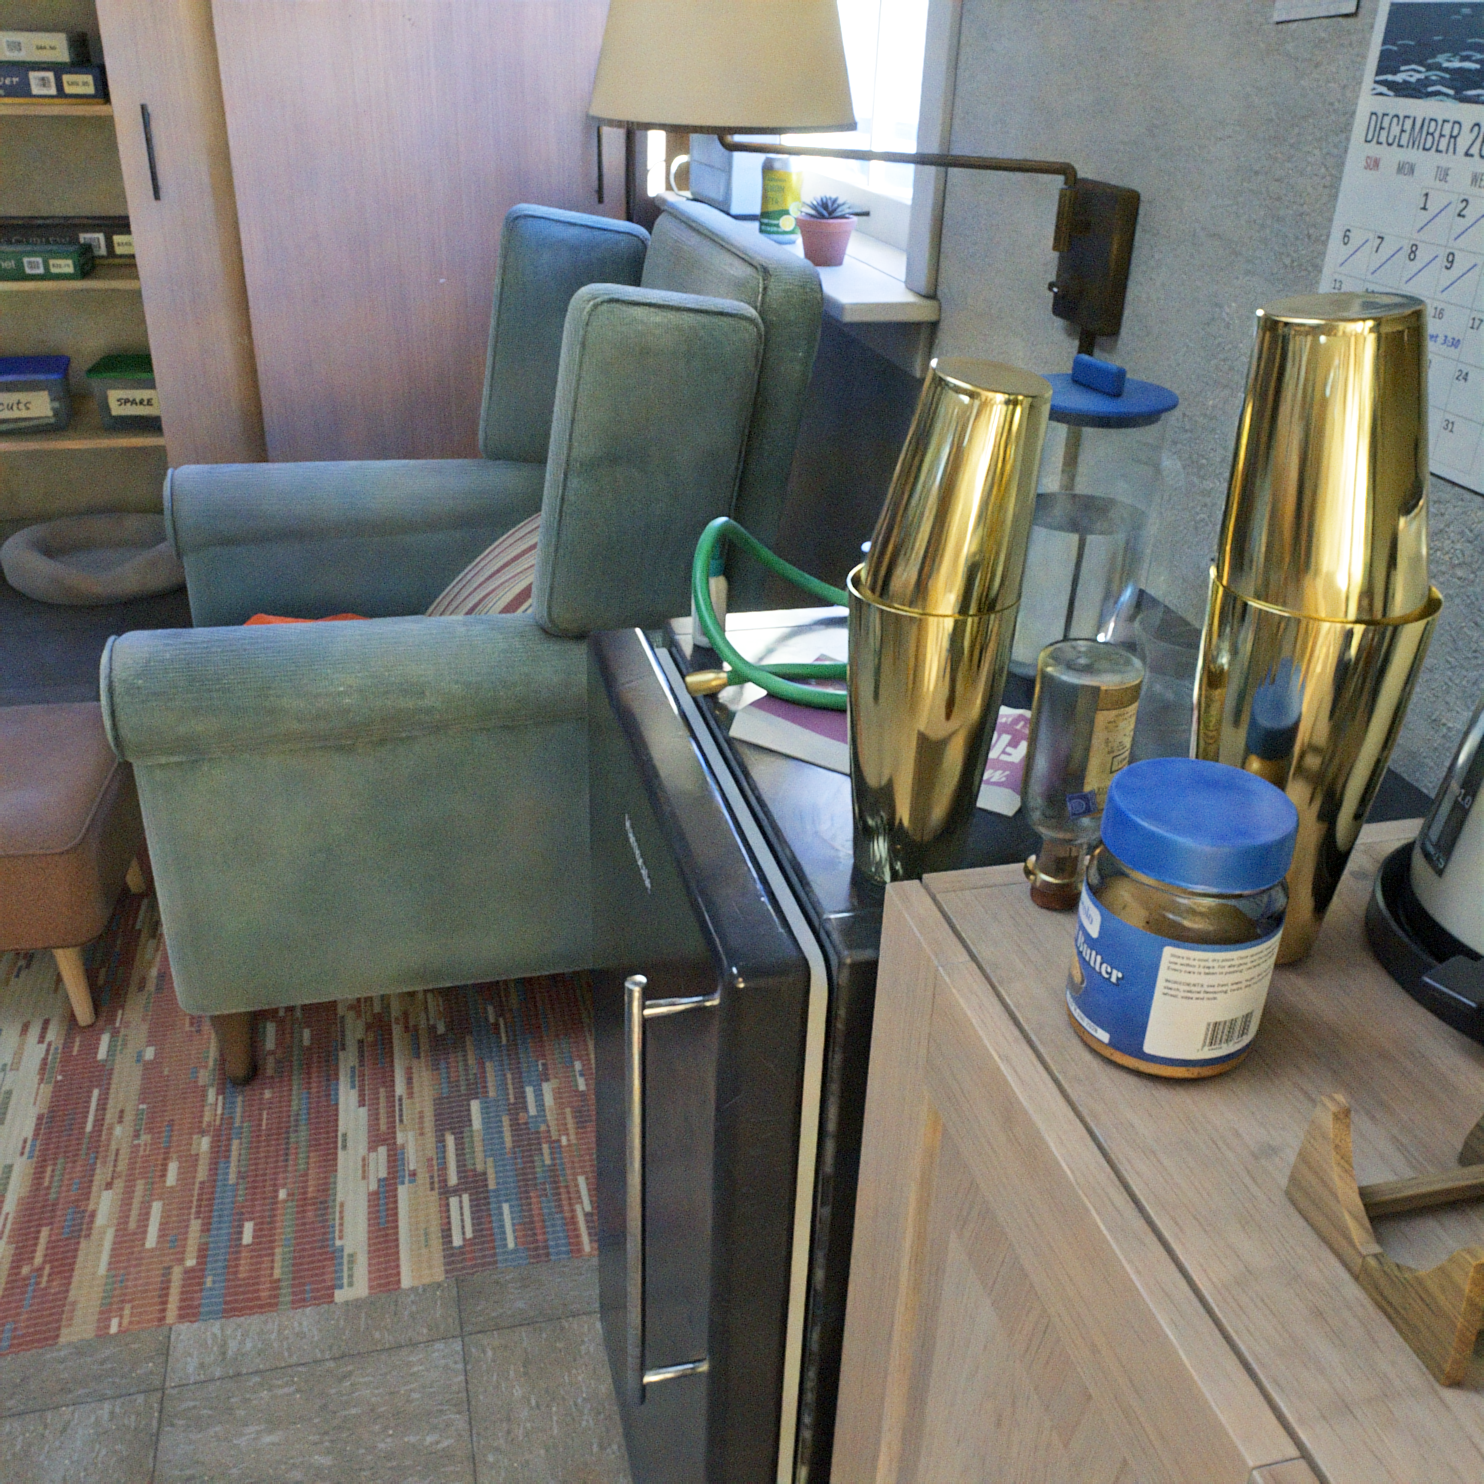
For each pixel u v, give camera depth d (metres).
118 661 1.542
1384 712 0.578
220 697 1.554
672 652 1.125
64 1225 1.649
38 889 1.803
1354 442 0.534
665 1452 1.097
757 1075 0.770
